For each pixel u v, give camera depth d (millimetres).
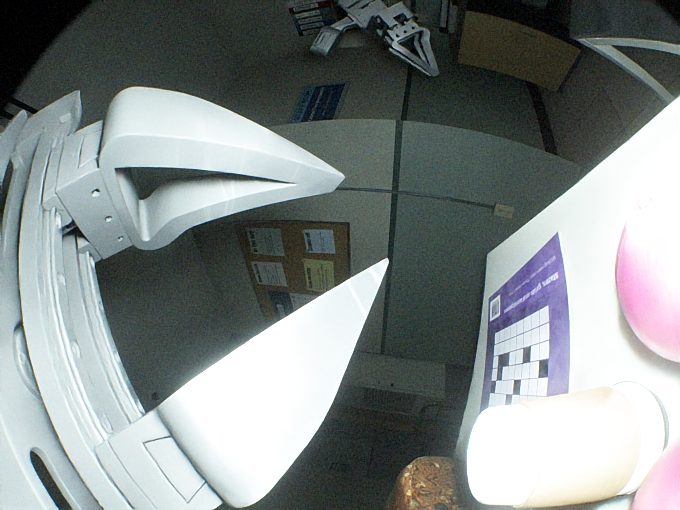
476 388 395
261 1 564
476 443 99
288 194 76
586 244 150
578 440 64
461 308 1687
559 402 82
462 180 1085
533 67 681
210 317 1983
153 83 615
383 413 3456
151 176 1005
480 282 1504
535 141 1043
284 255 1604
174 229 59
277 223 1430
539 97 1023
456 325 1811
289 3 563
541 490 63
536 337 220
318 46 181
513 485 67
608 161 104
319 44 179
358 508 2096
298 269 1675
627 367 98
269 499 1951
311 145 1068
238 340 2294
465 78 1085
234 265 1755
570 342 162
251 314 2156
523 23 422
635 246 50
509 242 324
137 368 1174
